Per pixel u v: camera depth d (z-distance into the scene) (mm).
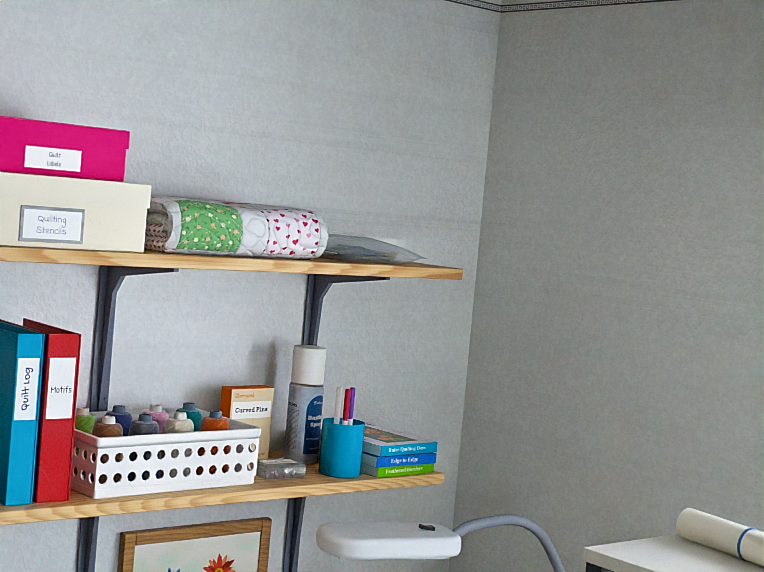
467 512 2733
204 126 2287
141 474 2013
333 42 2443
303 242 2144
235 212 2067
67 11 2107
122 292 2220
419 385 2665
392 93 2544
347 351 2539
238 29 2310
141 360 2256
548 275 2583
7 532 2134
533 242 2615
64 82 2116
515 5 2668
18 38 2061
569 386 2535
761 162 2232
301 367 2341
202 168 2293
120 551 2260
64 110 2121
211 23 2275
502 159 2685
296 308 2451
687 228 2340
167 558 2313
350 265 2194
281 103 2383
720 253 2287
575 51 2547
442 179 2648
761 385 2220
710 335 2298
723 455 2272
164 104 2233
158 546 2299
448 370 2712
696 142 2331
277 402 2446
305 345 2382
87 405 2200
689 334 2331
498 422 2673
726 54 2290
